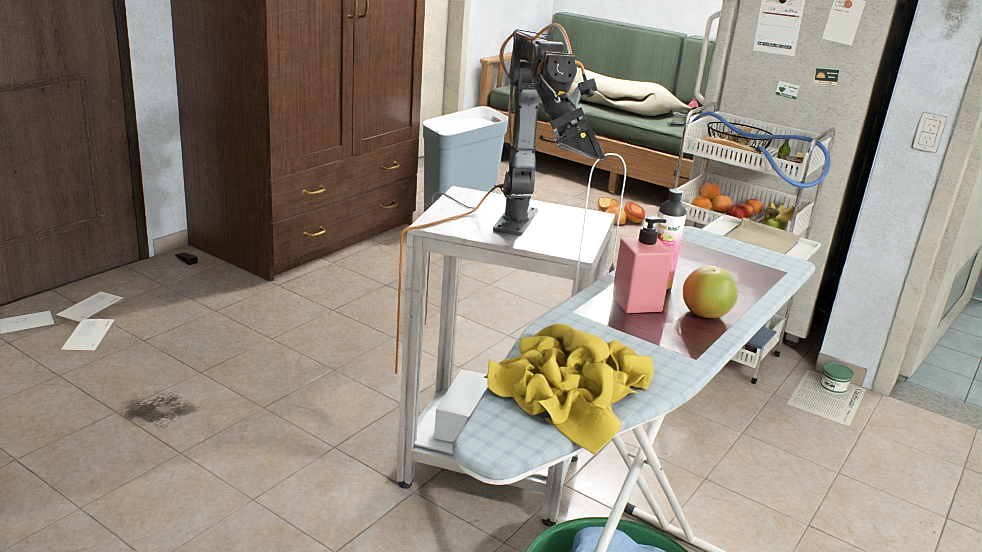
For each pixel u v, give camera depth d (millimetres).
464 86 5130
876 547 2391
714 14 3164
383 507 2376
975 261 3601
